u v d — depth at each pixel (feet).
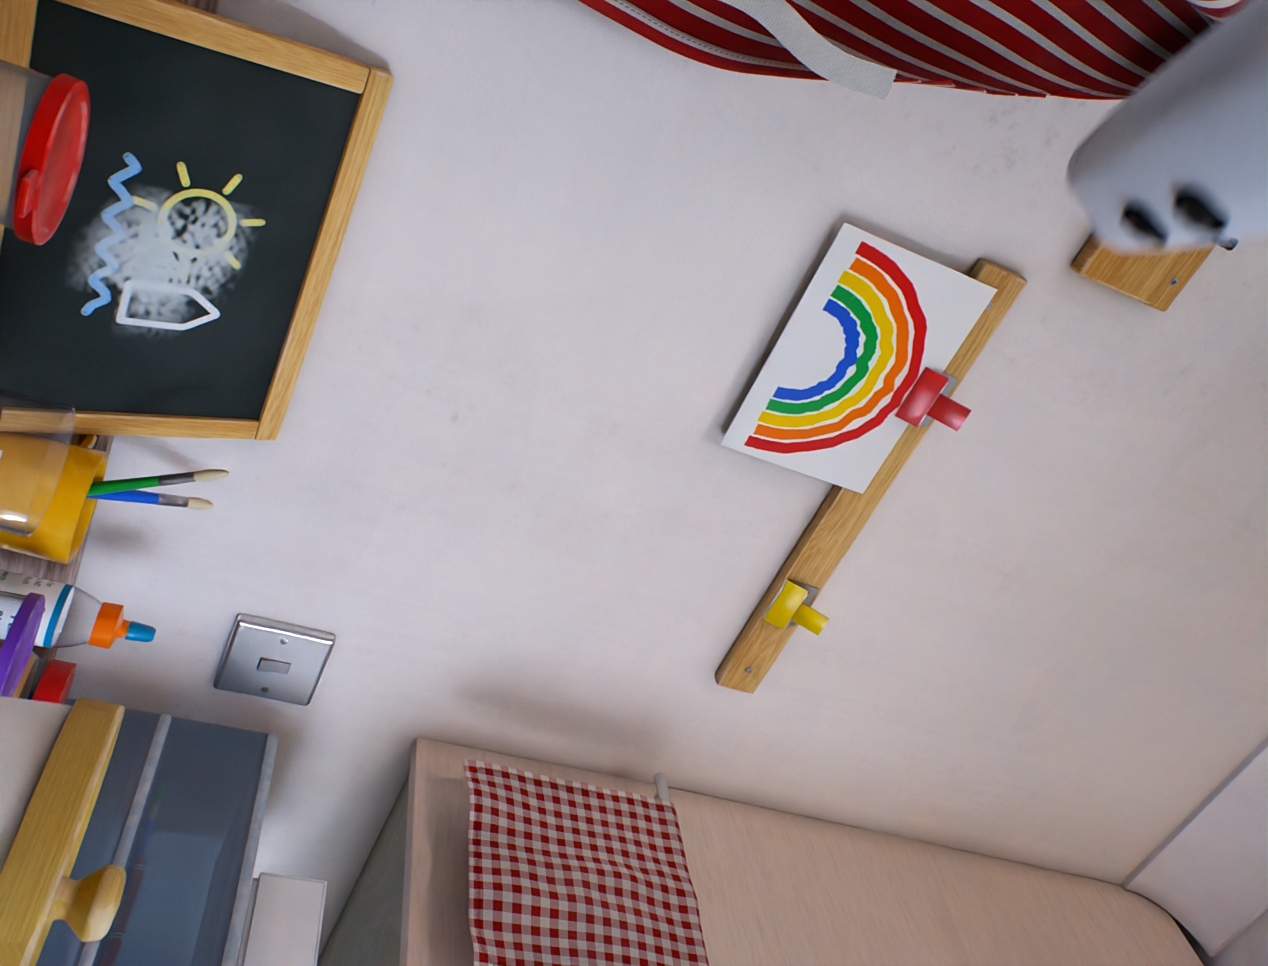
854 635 3.564
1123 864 4.507
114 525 2.900
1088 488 3.372
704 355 2.898
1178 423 3.287
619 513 3.140
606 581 3.272
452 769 3.442
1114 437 3.277
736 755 3.792
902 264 2.784
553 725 3.570
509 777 3.273
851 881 3.845
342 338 2.711
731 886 3.564
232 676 3.201
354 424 2.846
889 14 2.430
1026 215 2.828
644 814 3.391
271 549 3.018
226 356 2.578
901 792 4.043
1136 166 0.236
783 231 2.741
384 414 2.844
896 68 2.382
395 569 3.122
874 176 2.702
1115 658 3.819
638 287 2.760
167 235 2.318
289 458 2.872
